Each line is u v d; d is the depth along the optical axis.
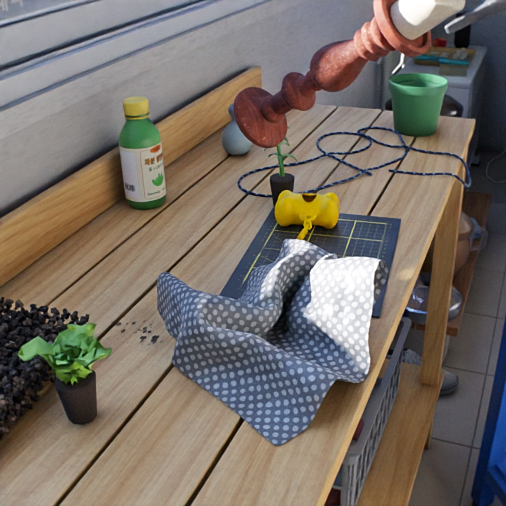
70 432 0.569
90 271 0.812
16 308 0.690
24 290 0.778
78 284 0.786
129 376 0.634
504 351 1.249
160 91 1.121
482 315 2.119
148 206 0.959
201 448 0.549
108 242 0.878
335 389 0.609
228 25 1.317
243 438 0.558
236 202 0.976
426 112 1.174
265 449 0.546
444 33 3.242
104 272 0.809
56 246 0.873
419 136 1.201
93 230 0.911
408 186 1.007
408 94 1.157
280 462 0.533
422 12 0.603
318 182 1.031
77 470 0.530
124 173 0.944
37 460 0.540
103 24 1.029
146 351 0.668
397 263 0.806
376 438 1.311
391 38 0.618
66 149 0.916
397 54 3.127
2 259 0.780
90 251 0.858
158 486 0.513
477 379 1.842
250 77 1.366
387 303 0.730
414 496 1.492
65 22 0.945
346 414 0.579
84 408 0.568
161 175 0.953
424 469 1.563
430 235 0.870
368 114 1.326
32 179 0.861
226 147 1.131
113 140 1.018
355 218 0.911
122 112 1.028
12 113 0.807
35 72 0.854
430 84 1.226
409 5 0.610
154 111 1.114
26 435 0.566
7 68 0.860
